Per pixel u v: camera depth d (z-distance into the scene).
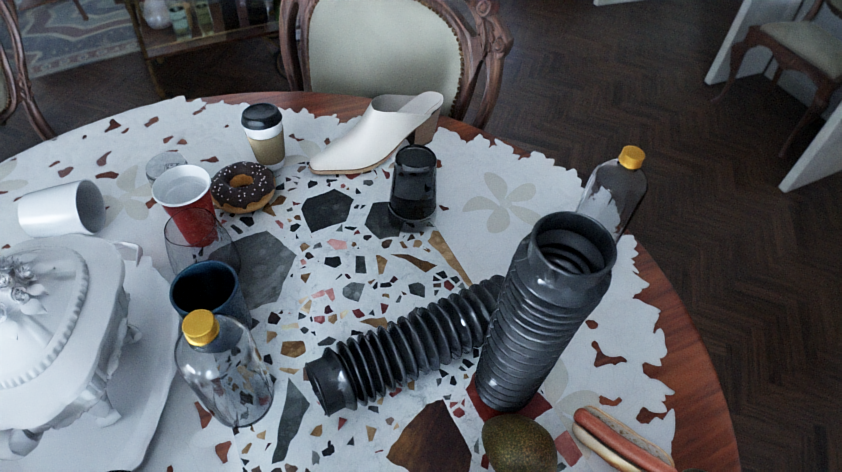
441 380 0.596
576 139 2.174
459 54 0.923
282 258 0.707
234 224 0.745
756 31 2.083
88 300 0.470
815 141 1.809
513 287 0.402
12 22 1.146
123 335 0.520
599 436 0.528
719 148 2.192
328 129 0.905
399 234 0.745
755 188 2.024
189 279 0.570
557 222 0.395
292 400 0.572
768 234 1.849
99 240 0.532
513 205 0.795
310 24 1.053
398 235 0.744
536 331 0.406
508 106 2.316
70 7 2.921
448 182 0.825
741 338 1.537
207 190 0.640
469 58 0.917
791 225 1.888
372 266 0.704
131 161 0.831
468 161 0.862
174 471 0.513
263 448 0.535
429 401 0.578
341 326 0.639
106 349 0.490
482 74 2.491
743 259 1.759
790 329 1.563
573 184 0.833
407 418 0.564
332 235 0.738
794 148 2.237
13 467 0.490
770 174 2.093
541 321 0.397
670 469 0.494
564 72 2.543
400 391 0.585
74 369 0.429
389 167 0.843
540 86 2.442
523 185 0.827
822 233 1.868
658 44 2.827
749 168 2.110
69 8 2.912
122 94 2.286
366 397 0.522
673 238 1.812
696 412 0.578
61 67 2.440
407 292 0.677
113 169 0.817
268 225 0.747
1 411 0.397
